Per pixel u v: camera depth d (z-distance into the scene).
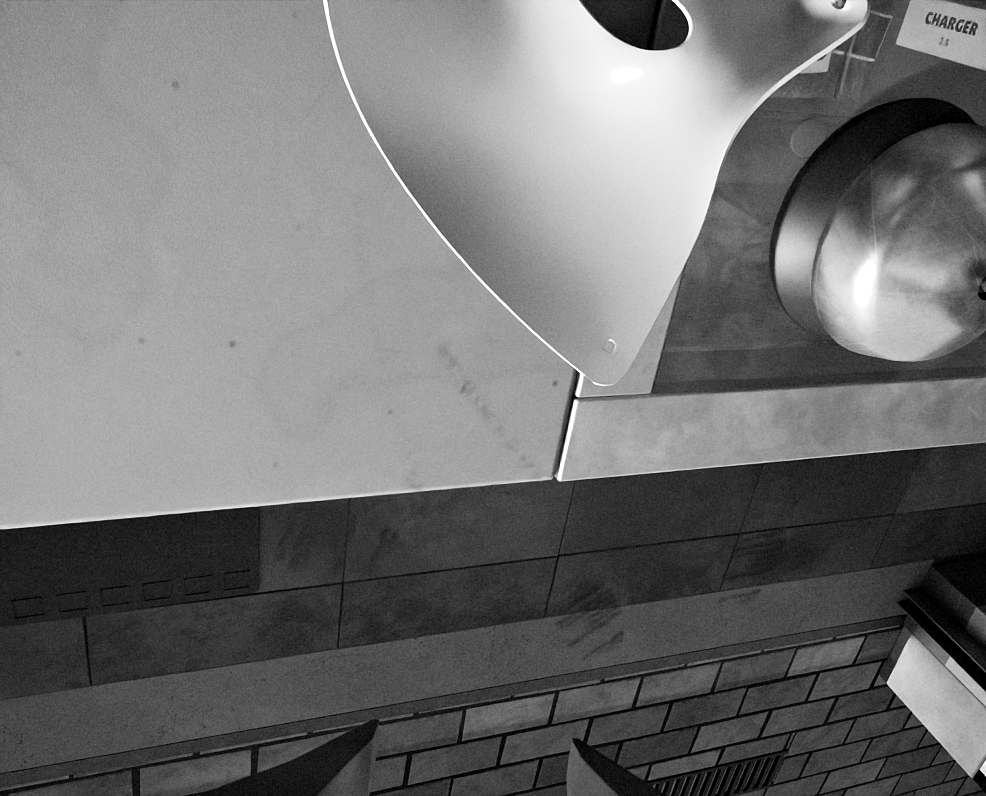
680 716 2.116
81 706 1.499
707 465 0.350
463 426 0.301
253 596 1.501
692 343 1.538
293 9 0.219
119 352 0.248
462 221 0.245
